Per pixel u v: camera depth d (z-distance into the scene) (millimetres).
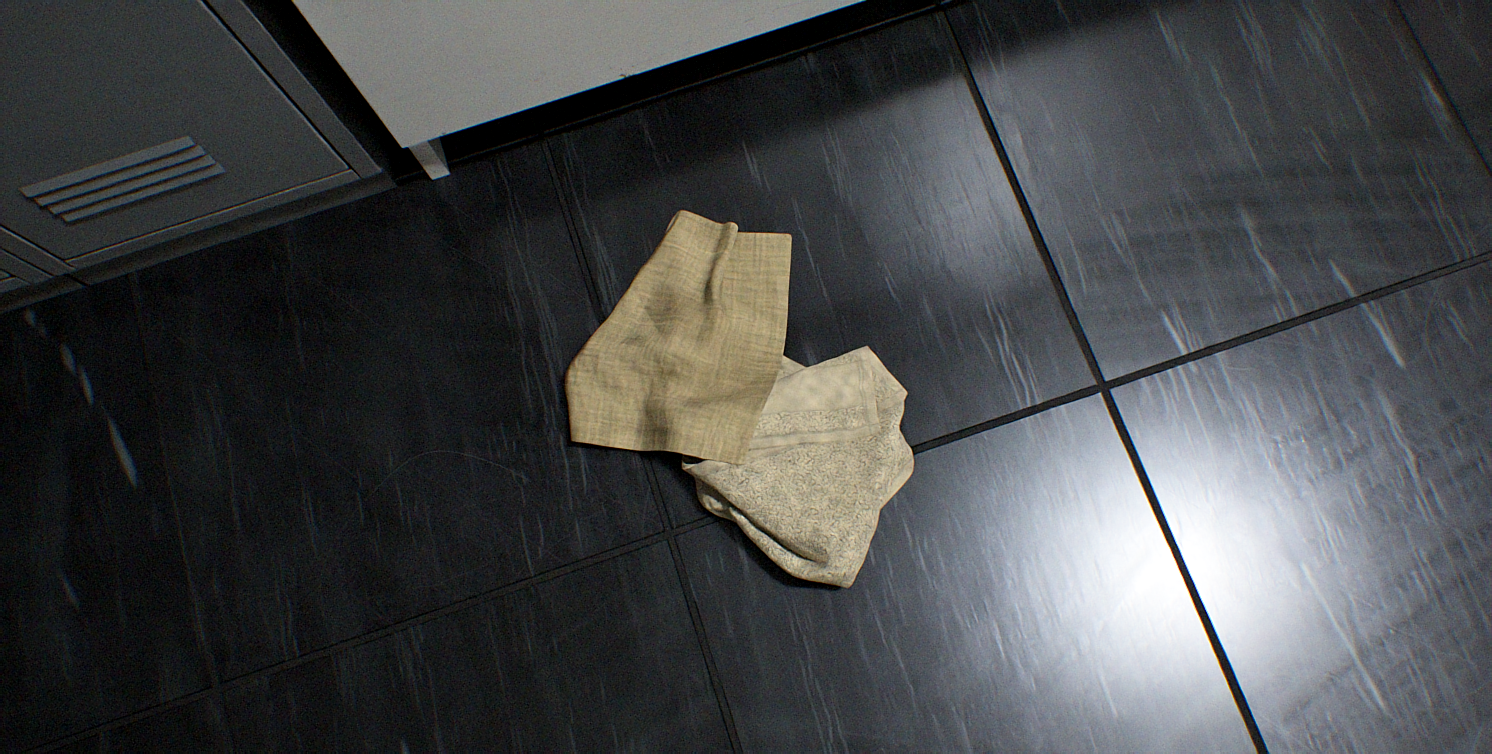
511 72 910
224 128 880
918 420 993
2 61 741
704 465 942
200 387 1024
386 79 866
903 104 1069
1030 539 964
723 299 1009
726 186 1055
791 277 1030
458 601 969
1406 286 1009
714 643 952
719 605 959
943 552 963
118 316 1044
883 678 940
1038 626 946
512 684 950
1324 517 960
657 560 971
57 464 1012
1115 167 1045
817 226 1042
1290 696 925
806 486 941
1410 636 933
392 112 909
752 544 971
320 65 917
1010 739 924
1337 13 1076
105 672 964
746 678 944
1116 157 1047
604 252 1043
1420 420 977
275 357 1029
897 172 1052
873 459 948
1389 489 963
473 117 953
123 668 965
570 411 986
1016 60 1075
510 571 973
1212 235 1025
